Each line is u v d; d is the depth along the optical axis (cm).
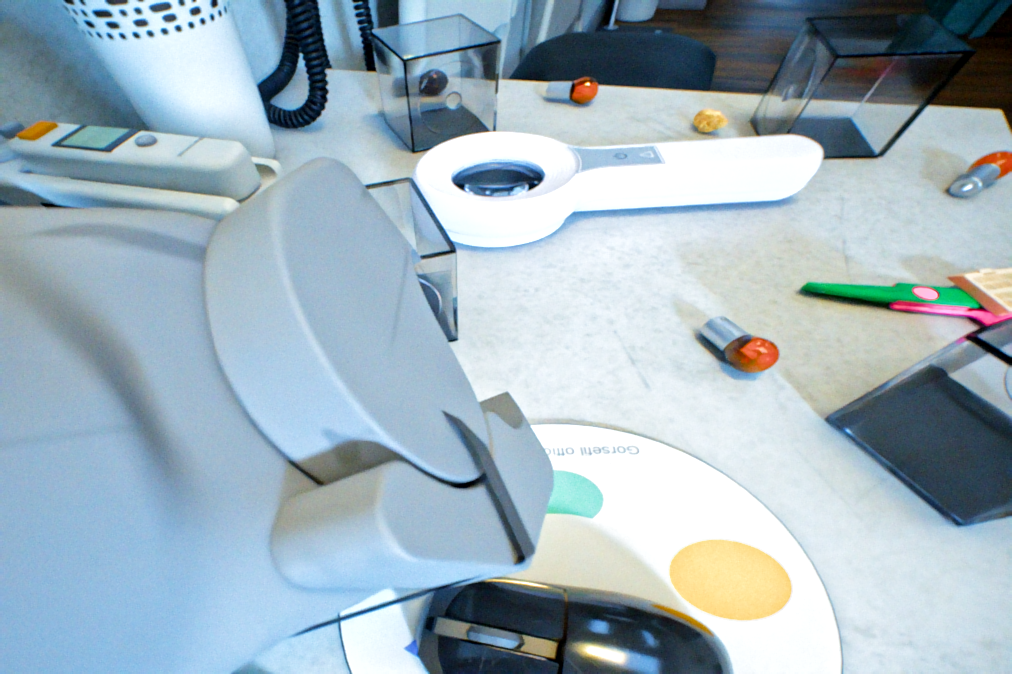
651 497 21.6
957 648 17.9
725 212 33.4
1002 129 37.2
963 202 32.5
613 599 17.0
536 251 32.3
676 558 20.0
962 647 17.9
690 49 104.3
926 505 21.0
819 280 29.1
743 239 31.7
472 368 26.8
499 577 18.7
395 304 6.5
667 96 43.5
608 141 39.7
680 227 32.8
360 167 39.7
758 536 20.3
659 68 97.8
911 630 18.3
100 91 37.3
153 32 29.2
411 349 6.2
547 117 42.6
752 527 20.6
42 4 32.2
